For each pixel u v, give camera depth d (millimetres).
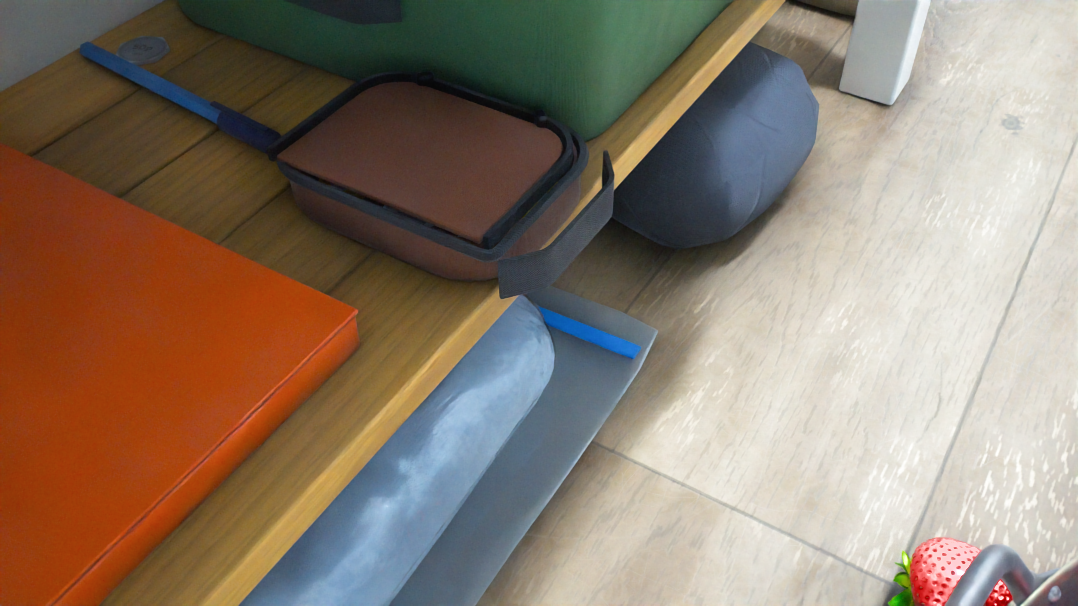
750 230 654
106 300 362
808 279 620
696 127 597
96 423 322
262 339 348
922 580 435
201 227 419
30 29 588
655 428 539
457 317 380
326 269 400
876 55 734
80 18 614
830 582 473
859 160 706
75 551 289
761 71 637
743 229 655
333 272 399
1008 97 761
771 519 498
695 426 540
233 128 455
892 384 560
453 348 376
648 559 483
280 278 369
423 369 363
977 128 732
